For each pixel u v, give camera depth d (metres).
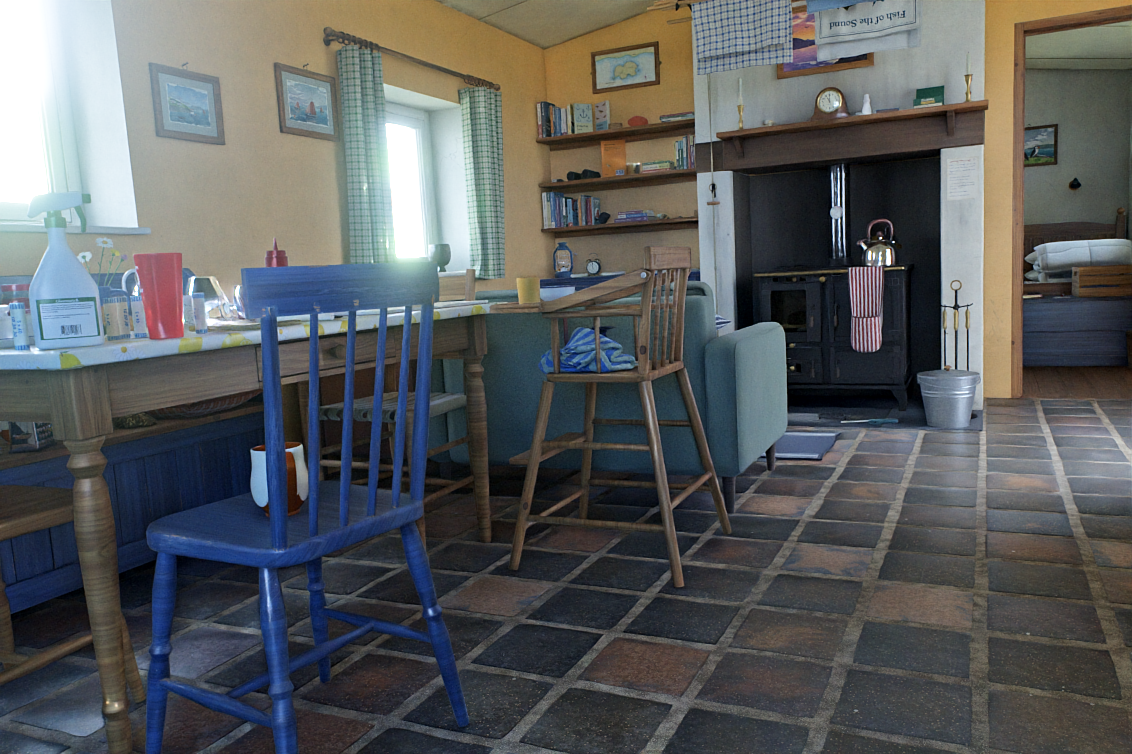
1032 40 7.038
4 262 2.666
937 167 4.982
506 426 3.262
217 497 2.881
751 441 2.998
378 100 4.078
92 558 1.572
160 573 1.531
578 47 5.791
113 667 1.610
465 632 2.123
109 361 1.523
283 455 1.330
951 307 4.437
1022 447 3.751
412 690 1.841
